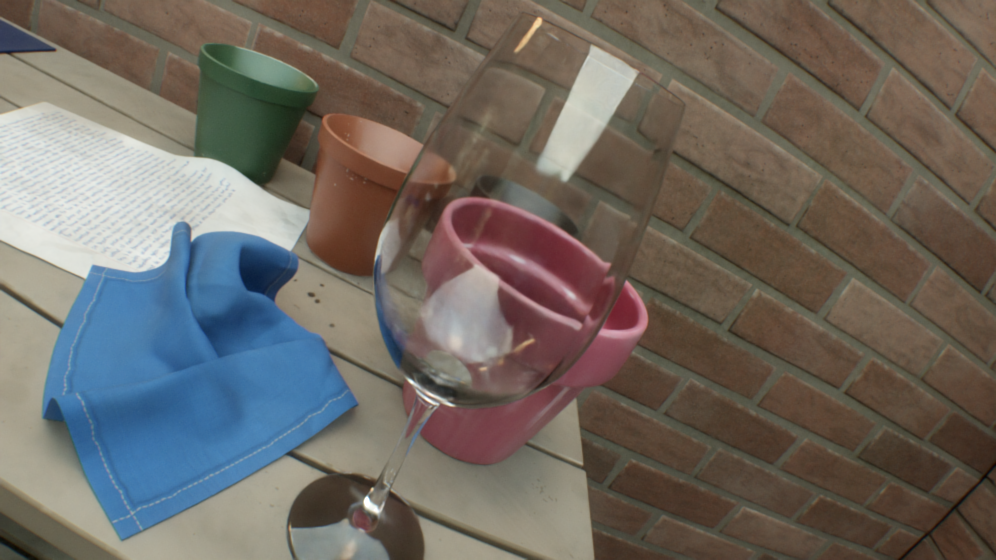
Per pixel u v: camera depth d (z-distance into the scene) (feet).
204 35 1.765
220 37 1.764
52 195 1.025
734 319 2.026
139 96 1.713
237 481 0.724
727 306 1.994
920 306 1.921
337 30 1.731
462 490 0.937
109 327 0.826
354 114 1.835
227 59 1.541
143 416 0.668
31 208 0.952
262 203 1.489
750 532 2.467
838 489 2.328
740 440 2.244
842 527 2.428
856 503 2.366
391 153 1.560
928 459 2.219
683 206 1.864
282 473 0.782
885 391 2.086
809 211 1.822
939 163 1.693
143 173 1.301
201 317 0.860
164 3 1.725
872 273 1.889
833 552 2.512
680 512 2.437
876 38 1.559
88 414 0.601
